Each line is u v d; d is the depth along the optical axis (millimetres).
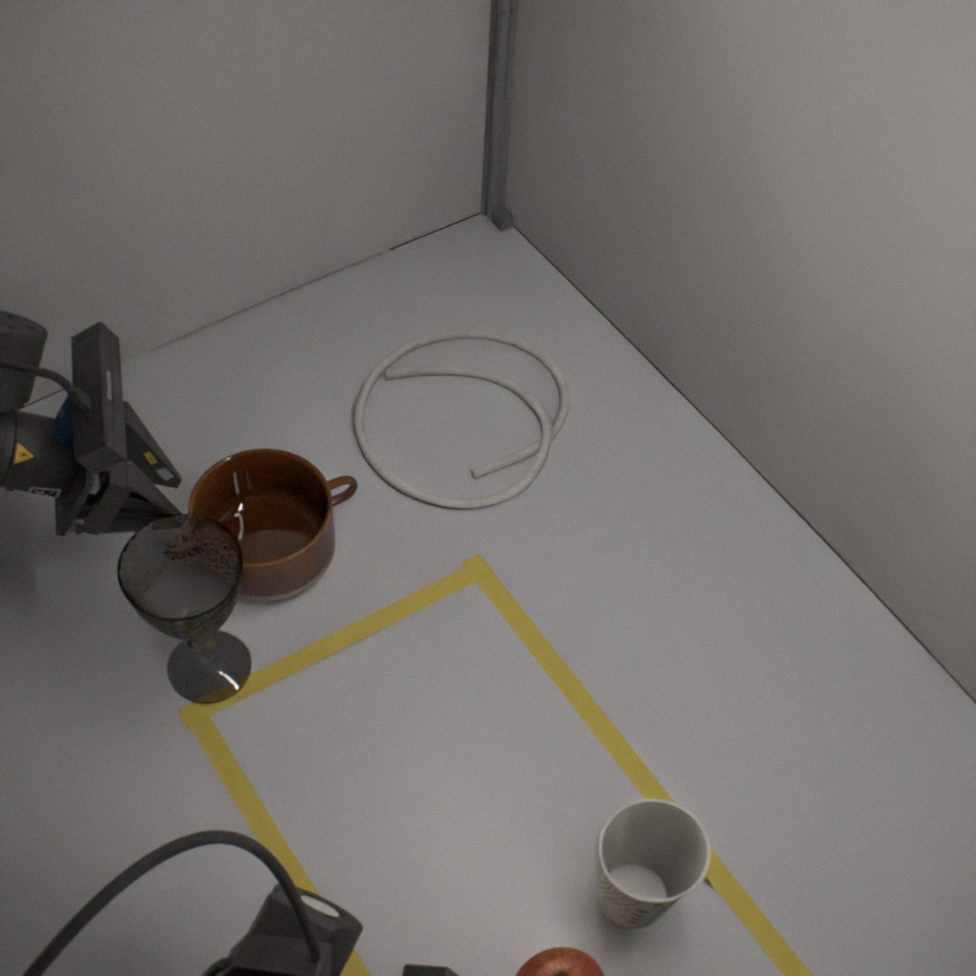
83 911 506
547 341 1300
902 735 1031
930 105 811
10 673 1043
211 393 1244
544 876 951
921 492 1003
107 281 1178
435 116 1272
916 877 950
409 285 1346
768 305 1075
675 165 1099
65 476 941
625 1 1049
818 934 922
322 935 690
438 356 1283
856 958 909
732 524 1163
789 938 920
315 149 1212
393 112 1235
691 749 1021
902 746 1024
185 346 1283
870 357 987
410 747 1017
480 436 1220
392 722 1030
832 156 921
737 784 1002
